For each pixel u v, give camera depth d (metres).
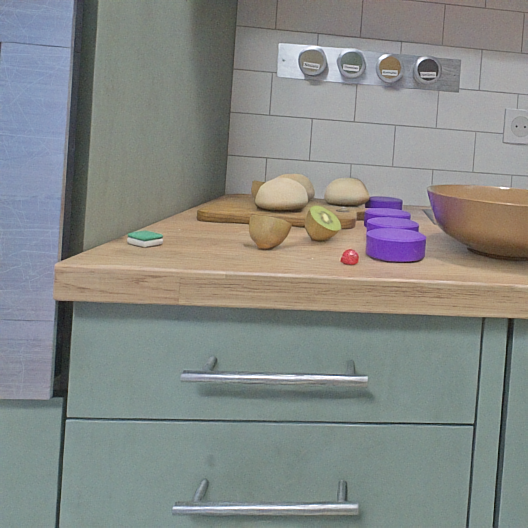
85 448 0.534
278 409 0.554
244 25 1.095
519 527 0.586
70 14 0.500
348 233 0.755
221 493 0.550
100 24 0.549
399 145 1.137
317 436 0.559
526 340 0.581
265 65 1.102
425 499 0.574
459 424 0.580
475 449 0.578
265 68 1.102
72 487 0.533
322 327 0.557
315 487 0.560
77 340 0.530
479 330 0.575
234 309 0.546
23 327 0.503
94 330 0.532
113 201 0.606
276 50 1.103
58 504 0.536
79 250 0.547
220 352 0.546
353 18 1.119
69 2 0.499
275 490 0.556
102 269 0.496
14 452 0.526
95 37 0.543
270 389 0.552
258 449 0.553
